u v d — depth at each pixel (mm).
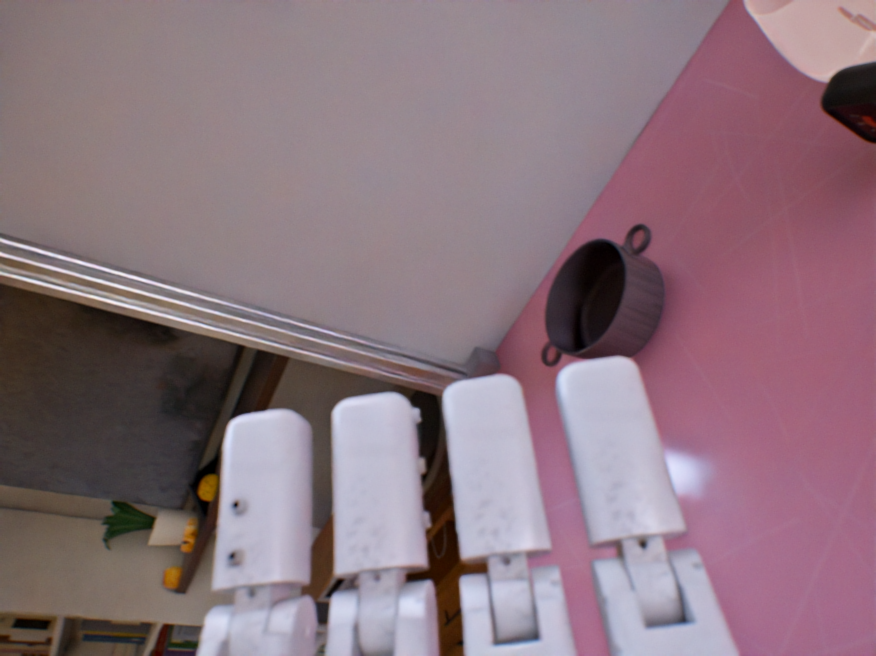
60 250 646
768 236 479
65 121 569
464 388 95
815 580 374
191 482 1588
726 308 497
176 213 645
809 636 368
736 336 480
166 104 575
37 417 1354
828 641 358
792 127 488
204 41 547
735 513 437
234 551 87
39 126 568
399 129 628
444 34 577
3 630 1864
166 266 682
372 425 94
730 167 538
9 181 595
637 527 80
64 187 608
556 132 660
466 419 92
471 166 668
